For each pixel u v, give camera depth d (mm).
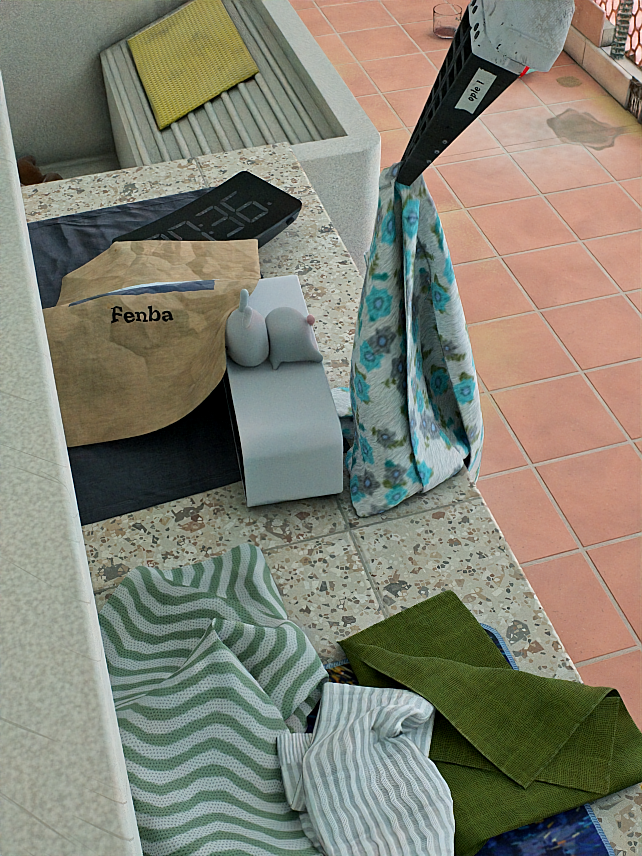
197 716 563
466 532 701
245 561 674
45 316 761
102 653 208
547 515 1879
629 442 2007
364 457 711
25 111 1587
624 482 1933
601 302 2309
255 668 604
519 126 2858
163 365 755
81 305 761
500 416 2061
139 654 634
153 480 736
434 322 712
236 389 702
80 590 206
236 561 677
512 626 648
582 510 1886
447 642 637
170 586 643
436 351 729
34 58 1536
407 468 698
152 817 525
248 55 1370
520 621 650
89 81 1585
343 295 884
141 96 1420
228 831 530
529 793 558
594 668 1655
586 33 3036
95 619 211
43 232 954
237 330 700
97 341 754
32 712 186
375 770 552
